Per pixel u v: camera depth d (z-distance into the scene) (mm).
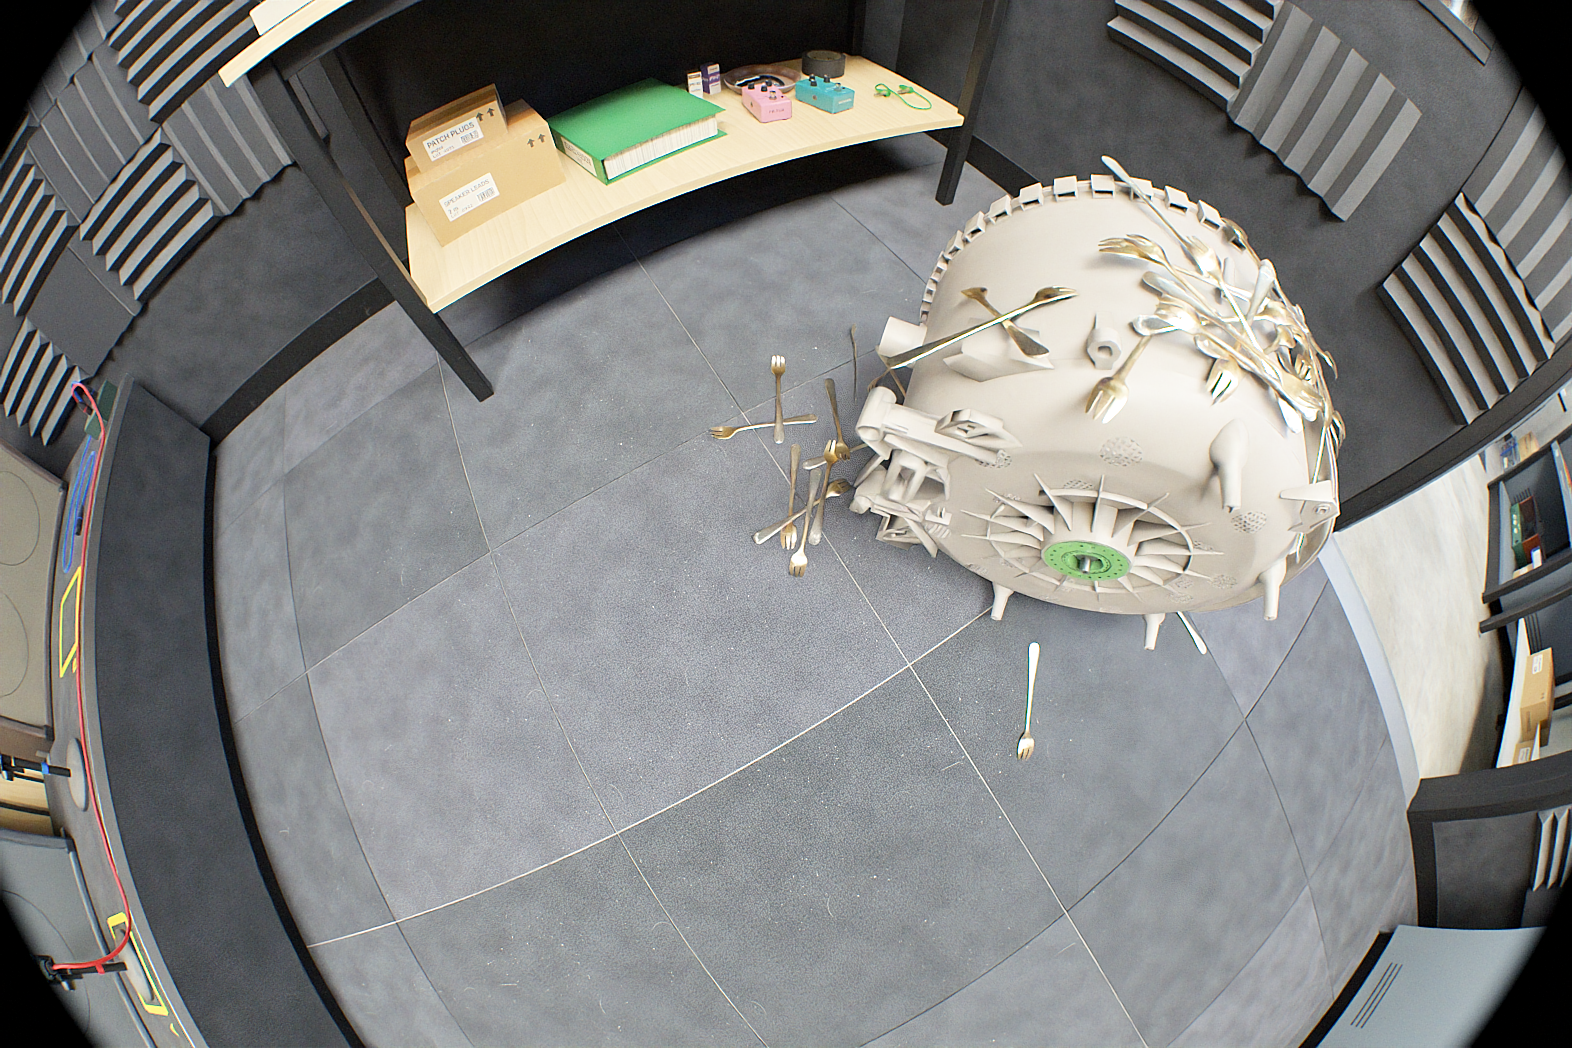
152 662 450
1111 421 337
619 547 788
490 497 819
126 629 403
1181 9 408
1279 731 650
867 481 582
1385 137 235
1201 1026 436
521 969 540
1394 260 360
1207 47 432
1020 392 378
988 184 1155
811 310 961
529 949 556
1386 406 498
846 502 815
